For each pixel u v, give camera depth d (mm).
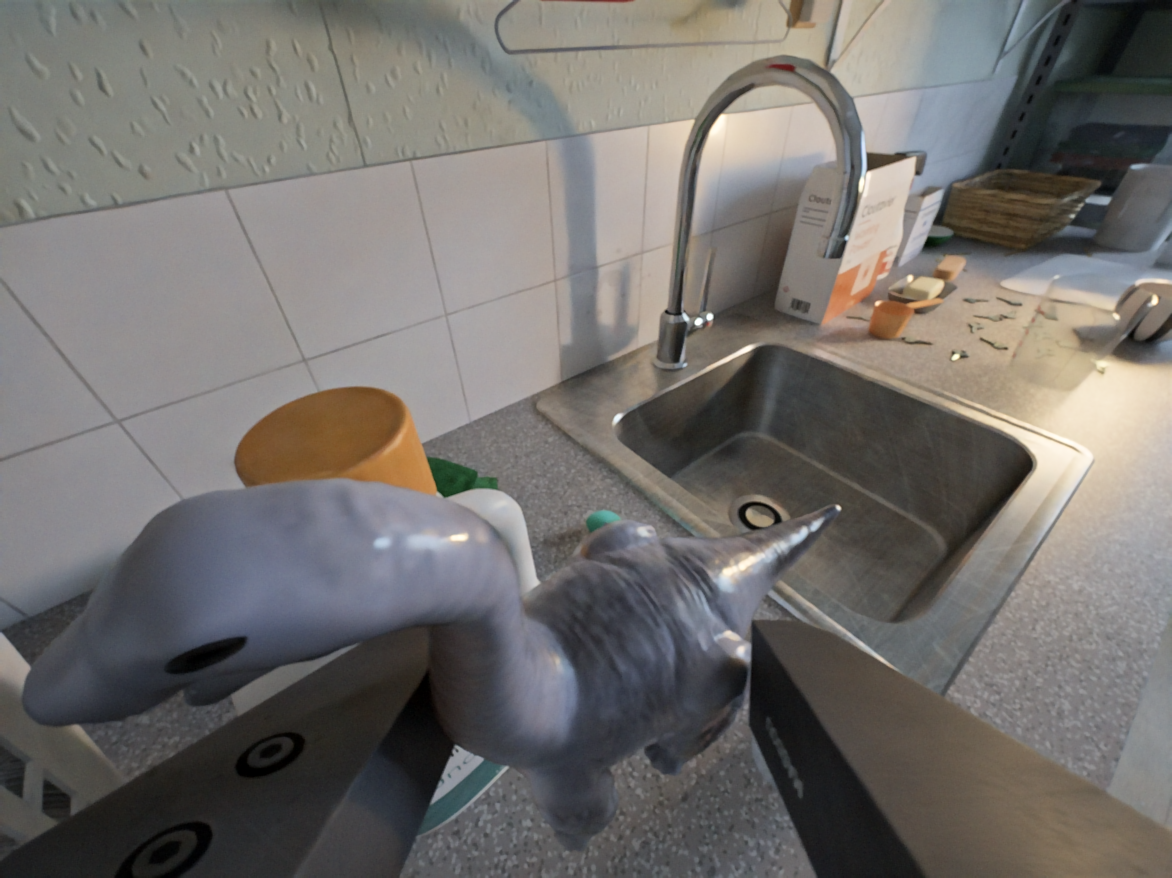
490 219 491
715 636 105
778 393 778
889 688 76
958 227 1097
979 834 50
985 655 354
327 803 56
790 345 731
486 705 67
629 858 273
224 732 69
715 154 640
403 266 460
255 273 389
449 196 454
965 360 682
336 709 73
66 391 352
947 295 836
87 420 368
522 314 576
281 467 143
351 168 395
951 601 388
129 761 321
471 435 590
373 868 63
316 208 393
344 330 456
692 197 548
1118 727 313
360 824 60
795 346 727
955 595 392
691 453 766
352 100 376
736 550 128
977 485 590
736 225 743
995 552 423
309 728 69
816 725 70
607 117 521
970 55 940
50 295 321
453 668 59
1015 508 461
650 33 502
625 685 93
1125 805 53
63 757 214
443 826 288
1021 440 539
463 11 391
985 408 585
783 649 89
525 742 81
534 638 91
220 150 343
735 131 641
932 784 57
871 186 662
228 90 330
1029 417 574
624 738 93
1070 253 1004
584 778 93
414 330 501
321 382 468
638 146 557
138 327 360
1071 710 322
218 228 360
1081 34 1250
